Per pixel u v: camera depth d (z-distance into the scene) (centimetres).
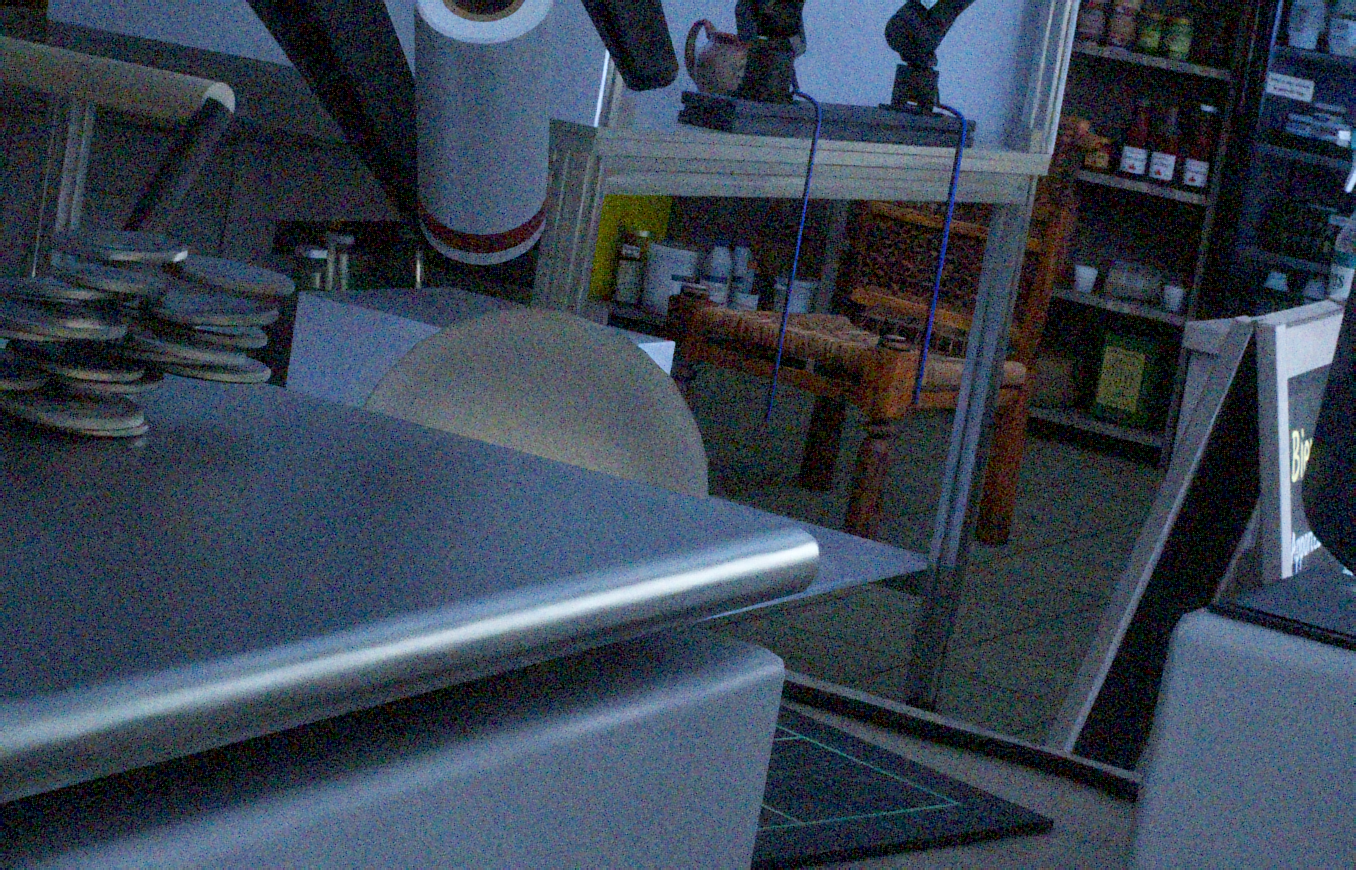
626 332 413.2
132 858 30.5
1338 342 184.9
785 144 366.8
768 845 59.7
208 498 38.2
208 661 30.6
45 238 373.5
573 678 40.6
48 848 29.9
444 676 34.4
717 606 40.5
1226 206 715.7
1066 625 532.9
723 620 491.8
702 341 585.0
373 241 542.6
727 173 358.4
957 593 449.5
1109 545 620.6
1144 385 739.6
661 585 38.9
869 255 619.5
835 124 381.4
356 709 32.9
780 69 366.9
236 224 441.5
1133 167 734.6
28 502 36.2
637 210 828.1
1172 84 765.9
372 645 32.9
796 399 752.9
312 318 398.8
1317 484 183.5
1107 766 71.5
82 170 374.1
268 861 32.7
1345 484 182.7
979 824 63.7
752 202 832.3
